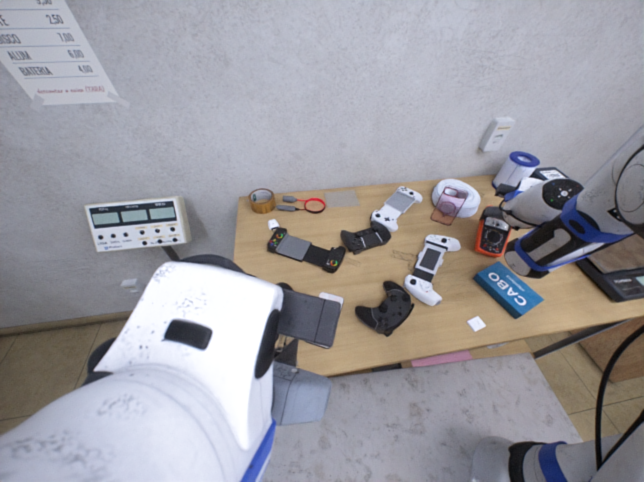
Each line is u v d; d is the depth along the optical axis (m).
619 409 1.276
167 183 0.891
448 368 0.642
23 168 0.768
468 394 0.605
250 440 0.100
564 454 0.363
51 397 1.247
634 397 1.312
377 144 0.916
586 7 0.695
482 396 0.603
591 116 0.980
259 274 0.746
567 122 0.983
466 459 0.527
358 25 0.642
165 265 0.125
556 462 0.362
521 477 0.408
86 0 0.530
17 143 0.713
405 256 0.804
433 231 0.879
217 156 0.847
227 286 0.118
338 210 0.936
